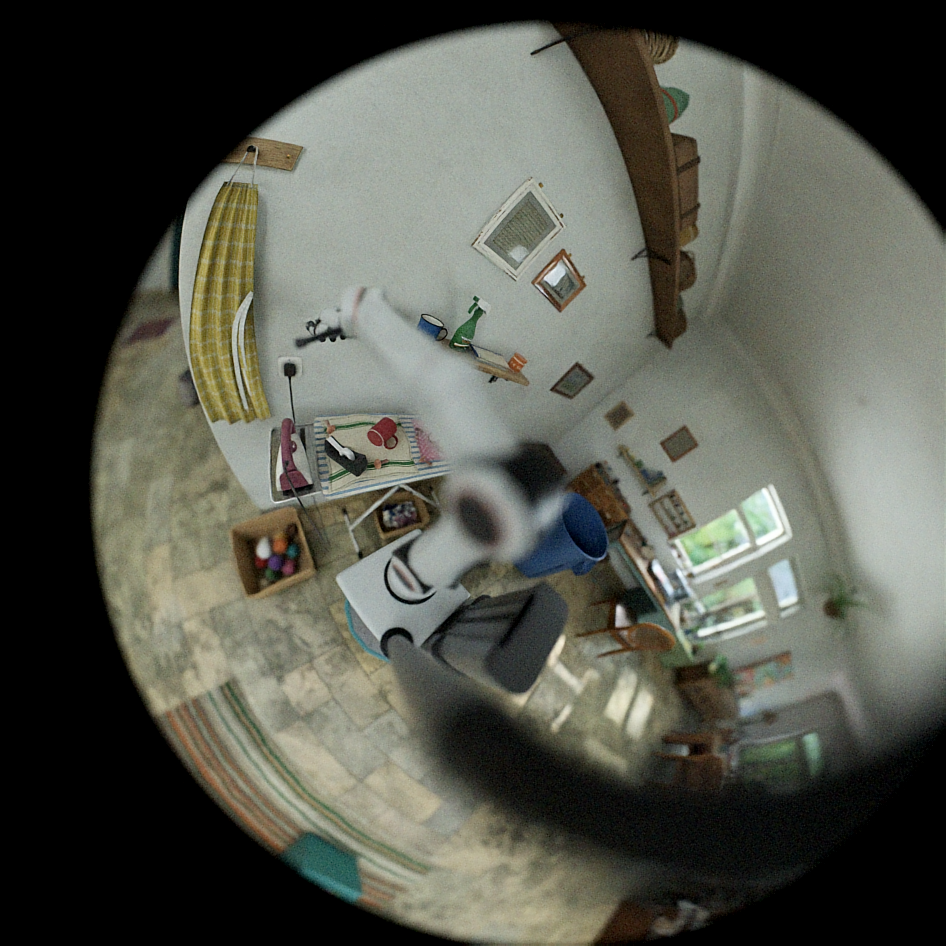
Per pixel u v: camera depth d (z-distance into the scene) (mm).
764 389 1394
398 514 1177
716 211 340
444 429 156
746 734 1473
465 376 155
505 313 682
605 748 1019
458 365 149
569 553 1376
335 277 200
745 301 900
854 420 522
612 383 2050
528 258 479
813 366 691
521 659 233
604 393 2198
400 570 307
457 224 273
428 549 253
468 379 157
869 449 455
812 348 609
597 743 1031
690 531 2312
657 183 199
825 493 1134
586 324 997
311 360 320
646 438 2244
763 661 1690
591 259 582
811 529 1333
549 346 1032
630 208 361
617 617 1667
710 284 985
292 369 272
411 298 410
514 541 146
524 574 1752
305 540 644
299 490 332
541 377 1280
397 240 228
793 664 1386
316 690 322
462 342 606
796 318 581
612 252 571
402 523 1161
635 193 288
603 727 1184
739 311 1051
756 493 1691
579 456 2740
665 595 1982
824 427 871
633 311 1052
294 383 317
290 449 272
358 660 583
